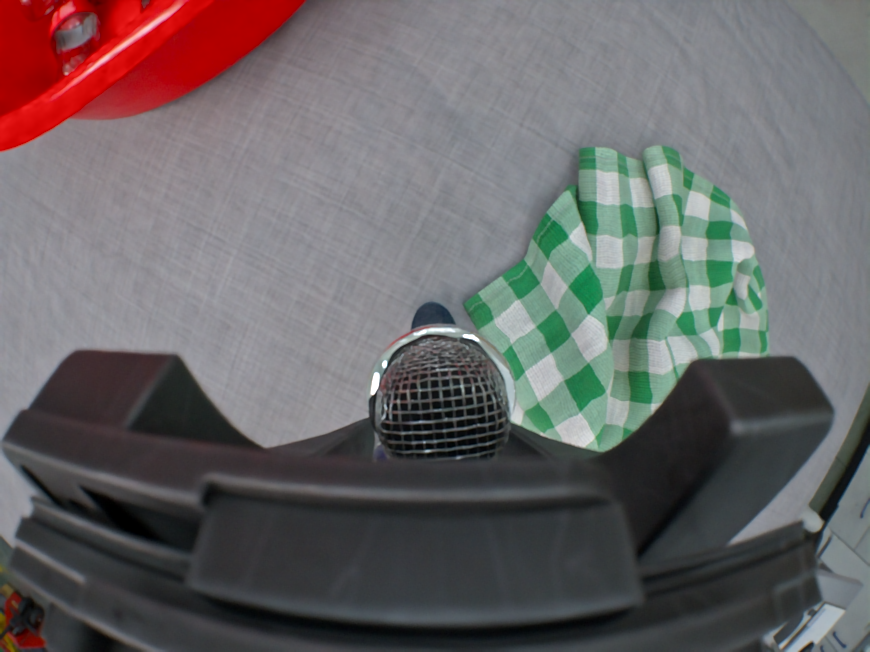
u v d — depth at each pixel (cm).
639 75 24.4
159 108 25.2
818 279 26.9
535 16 23.8
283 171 26.4
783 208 25.9
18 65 18.0
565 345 24.8
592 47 24.1
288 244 27.3
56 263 27.6
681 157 23.6
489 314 26.8
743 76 23.6
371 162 26.2
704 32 23.0
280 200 26.8
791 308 27.6
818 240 26.2
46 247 27.3
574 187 24.6
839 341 28.1
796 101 23.6
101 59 11.9
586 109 25.2
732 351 27.8
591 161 23.1
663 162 22.5
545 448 9.0
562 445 9.3
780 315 27.7
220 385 29.4
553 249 23.9
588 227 24.4
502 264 27.4
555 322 25.4
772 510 31.9
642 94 24.7
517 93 25.1
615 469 5.4
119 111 20.9
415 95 25.3
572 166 26.1
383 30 24.3
